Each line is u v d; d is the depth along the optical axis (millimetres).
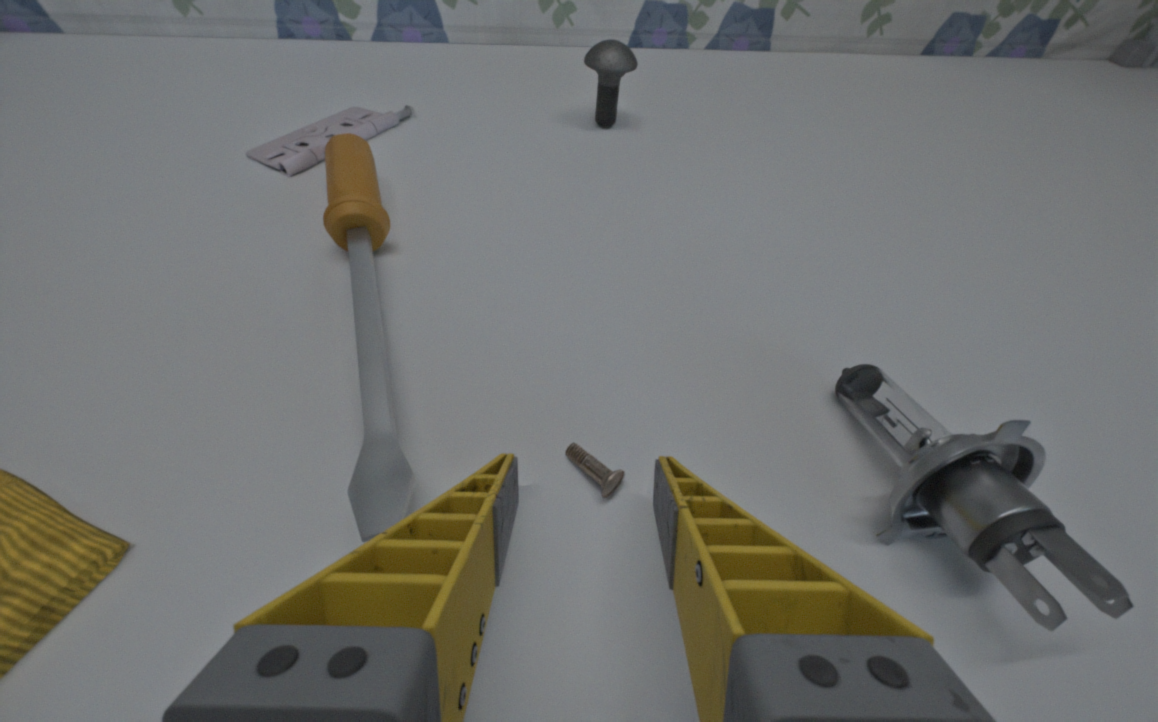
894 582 139
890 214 264
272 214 230
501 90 335
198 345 177
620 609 130
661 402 174
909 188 283
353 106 306
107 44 343
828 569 83
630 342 192
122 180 240
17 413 155
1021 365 197
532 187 259
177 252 209
